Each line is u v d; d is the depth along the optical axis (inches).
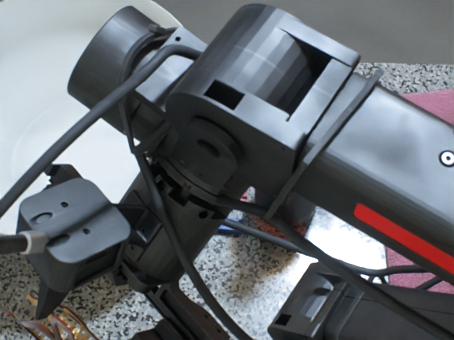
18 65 31.49
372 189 12.80
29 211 15.10
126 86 14.04
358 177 12.86
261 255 29.15
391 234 13.59
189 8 77.44
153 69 14.42
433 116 13.35
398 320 19.31
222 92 13.70
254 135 13.24
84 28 31.37
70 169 19.76
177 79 15.82
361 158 12.95
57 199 15.52
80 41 31.74
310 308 22.05
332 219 29.71
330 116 13.31
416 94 31.93
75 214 15.39
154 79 15.71
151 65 14.40
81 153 31.34
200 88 13.43
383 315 19.83
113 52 16.08
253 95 13.26
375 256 28.94
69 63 32.06
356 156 12.97
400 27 75.44
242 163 14.47
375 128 13.20
